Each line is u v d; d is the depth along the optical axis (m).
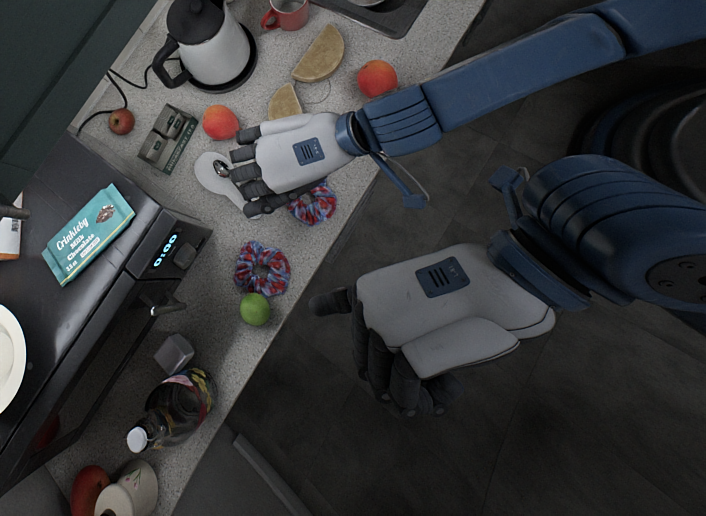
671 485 1.434
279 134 0.786
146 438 0.681
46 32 0.515
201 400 0.835
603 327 1.510
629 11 0.695
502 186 0.550
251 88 1.120
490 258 0.470
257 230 1.014
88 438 0.987
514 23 1.829
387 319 0.480
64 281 0.825
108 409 0.993
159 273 0.869
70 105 0.595
